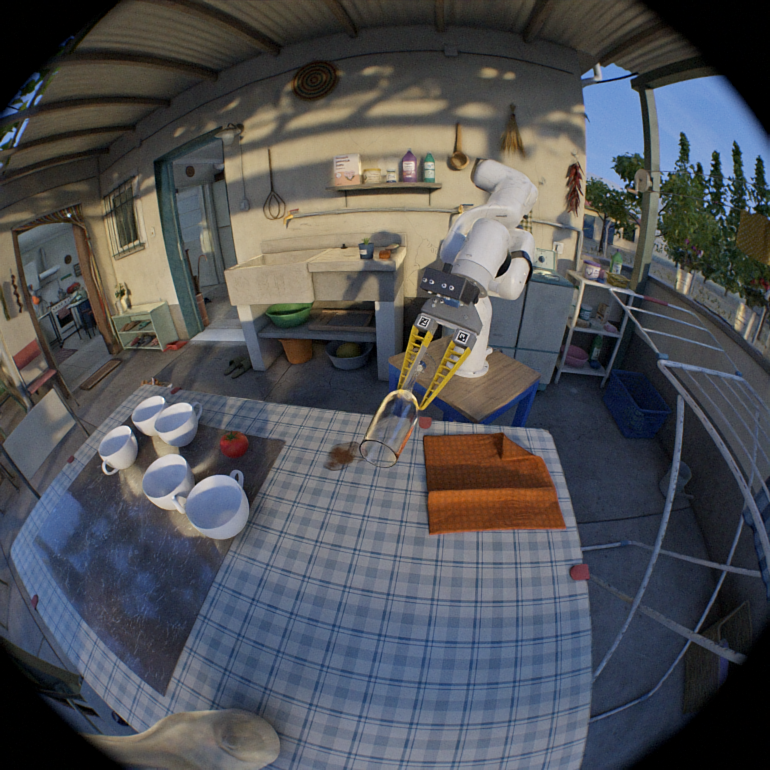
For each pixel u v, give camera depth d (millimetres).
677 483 917
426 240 1903
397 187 1711
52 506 334
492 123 1307
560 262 1751
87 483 416
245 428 597
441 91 1236
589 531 981
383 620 288
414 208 1752
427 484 468
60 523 308
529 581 308
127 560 304
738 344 627
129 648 177
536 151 1343
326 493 463
